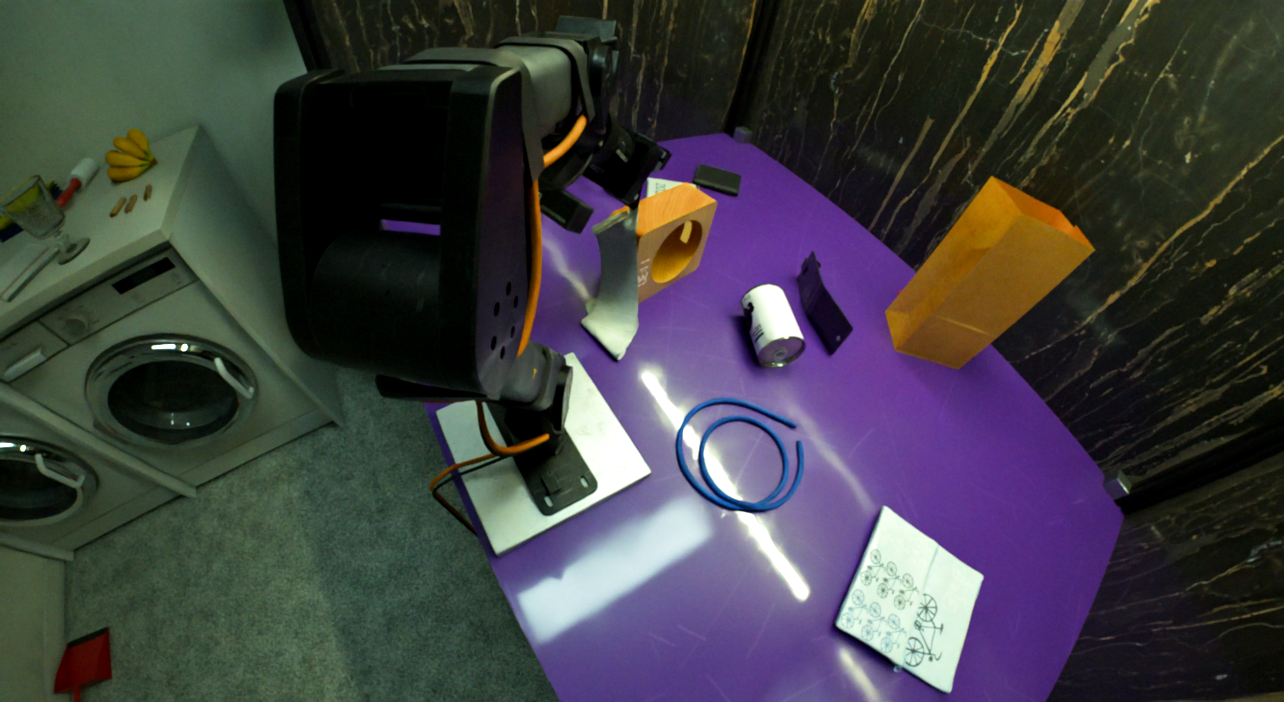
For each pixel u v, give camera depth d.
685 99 0.936
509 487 0.477
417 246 0.139
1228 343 0.337
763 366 0.628
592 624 0.417
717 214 0.841
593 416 0.538
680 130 1.013
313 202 0.136
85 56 0.508
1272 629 0.168
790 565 0.467
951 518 0.511
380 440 1.309
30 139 0.523
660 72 0.841
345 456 1.263
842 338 0.619
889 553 0.465
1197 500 0.383
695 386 0.596
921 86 0.623
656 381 0.595
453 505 1.222
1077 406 0.595
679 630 0.420
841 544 0.484
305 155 0.114
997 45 0.474
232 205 0.929
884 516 0.488
